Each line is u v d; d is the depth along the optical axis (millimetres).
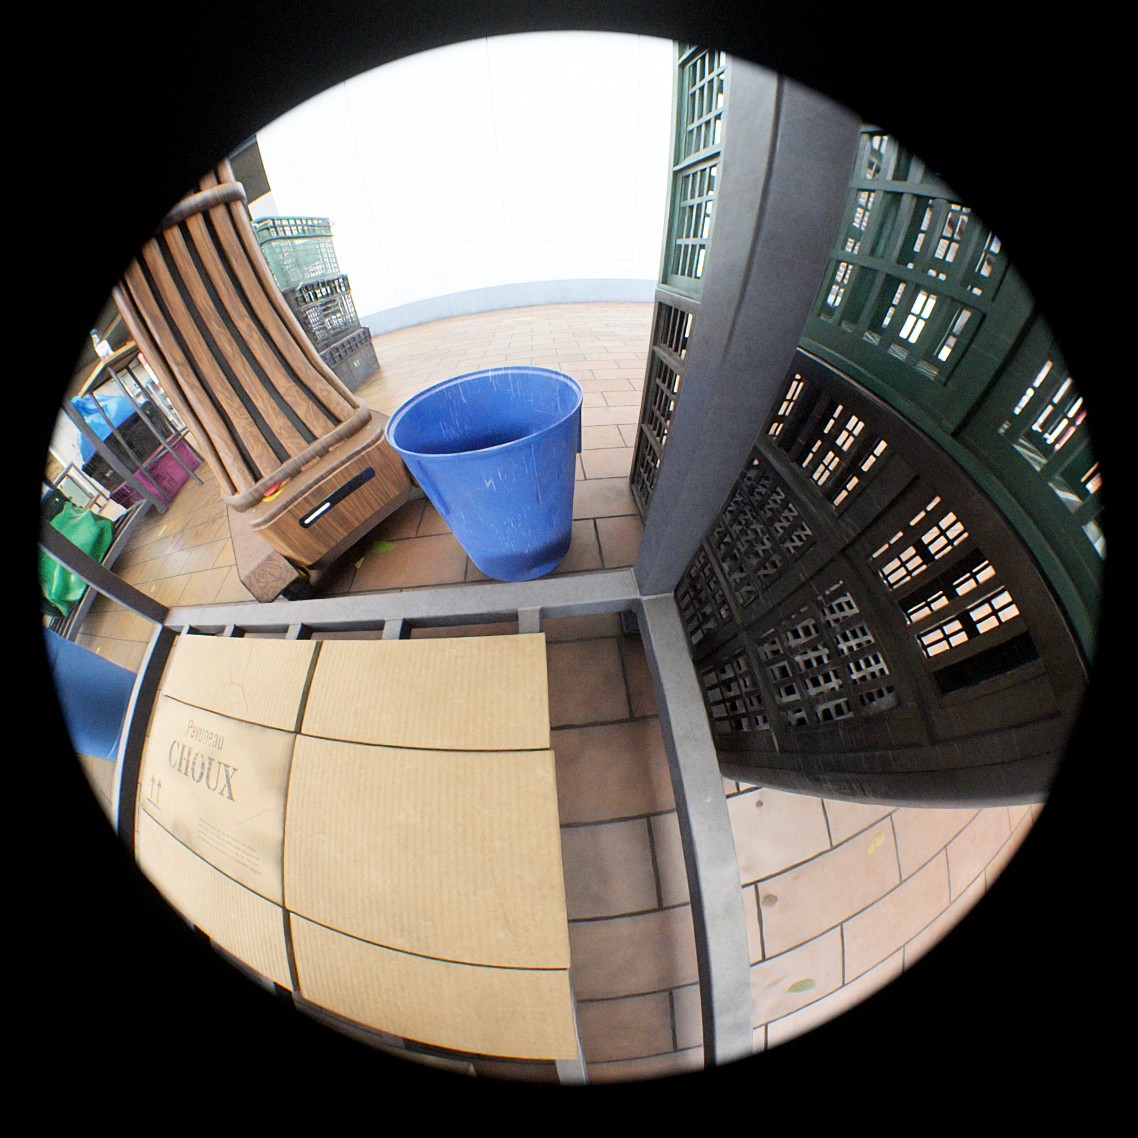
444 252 1721
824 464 468
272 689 236
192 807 135
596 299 2225
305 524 372
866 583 121
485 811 186
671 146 144
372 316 2029
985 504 53
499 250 1788
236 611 308
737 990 82
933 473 73
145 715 207
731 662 272
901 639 98
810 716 161
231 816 146
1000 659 161
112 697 198
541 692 243
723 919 129
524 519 336
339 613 307
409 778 198
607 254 1887
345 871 143
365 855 155
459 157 1077
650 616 294
